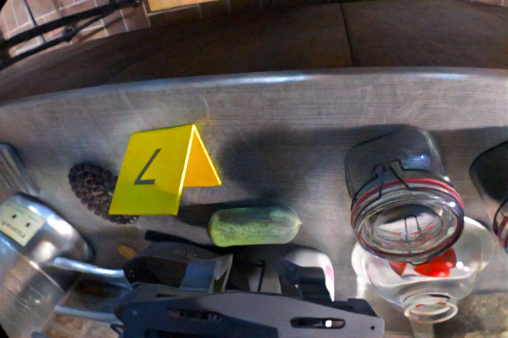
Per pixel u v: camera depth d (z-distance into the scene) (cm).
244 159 34.0
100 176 41.8
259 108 28.8
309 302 13.9
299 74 26.5
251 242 36.7
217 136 32.6
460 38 38.6
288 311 13.9
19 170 47.6
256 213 36.2
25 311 44.3
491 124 23.8
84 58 70.5
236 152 33.5
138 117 33.5
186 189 40.4
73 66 63.6
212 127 31.9
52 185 49.8
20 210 51.7
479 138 25.1
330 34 47.7
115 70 49.5
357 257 39.7
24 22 124.3
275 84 26.7
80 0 112.1
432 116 25.0
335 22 56.9
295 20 64.8
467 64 29.2
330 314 13.9
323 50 39.5
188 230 47.7
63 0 113.2
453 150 26.6
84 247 60.5
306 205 36.8
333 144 29.6
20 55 94.9
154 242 53.8
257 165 34.1
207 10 105.7
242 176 36.0
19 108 37.7
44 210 54.1
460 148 26.3
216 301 13.7
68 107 35.1
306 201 36.3
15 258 45.9
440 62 30.4
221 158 34.8
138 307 13.6
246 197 38.5
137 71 45.4
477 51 32.9
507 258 34.8
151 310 13.7
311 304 13.9
